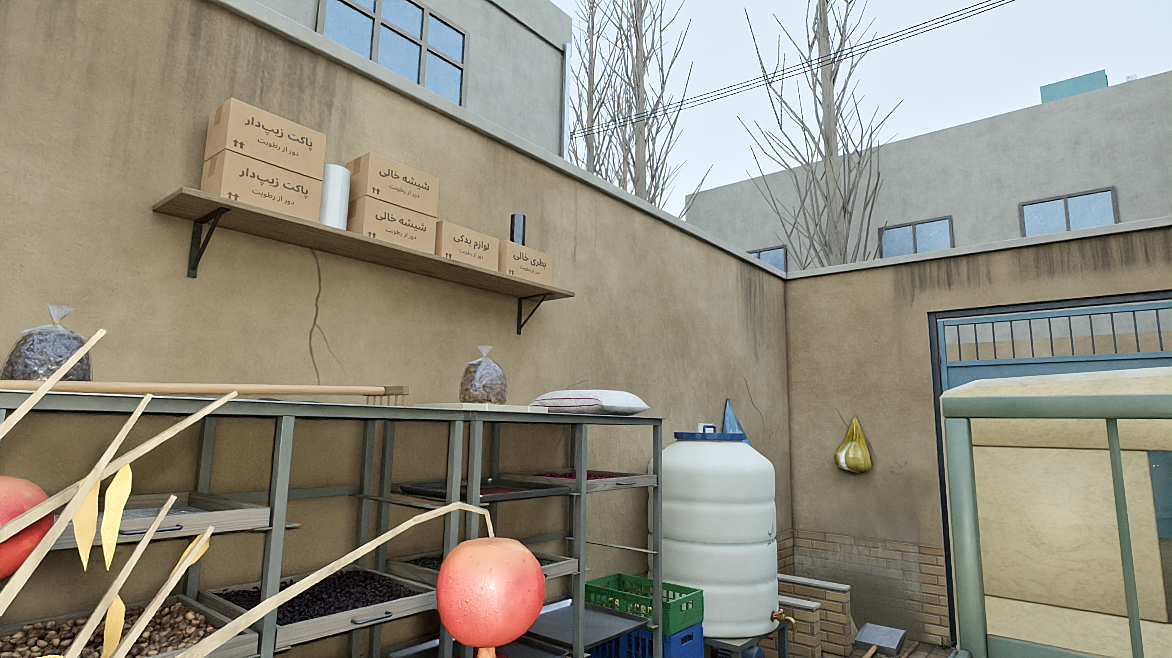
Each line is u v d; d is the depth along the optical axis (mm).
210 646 365
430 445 2454
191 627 1475
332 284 2195
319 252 2168
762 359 4960
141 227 1764
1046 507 1296
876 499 4757
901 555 4598
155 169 1804
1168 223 3871
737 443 3260
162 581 1730
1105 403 1176
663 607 2694
